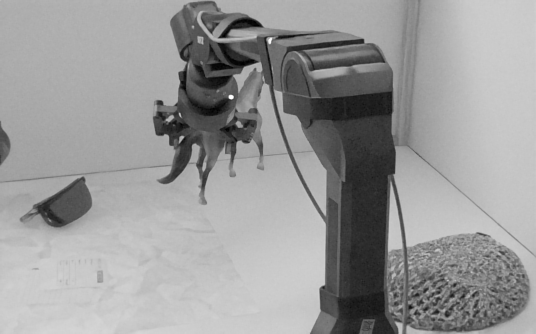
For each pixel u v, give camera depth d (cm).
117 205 167.8
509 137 158.2
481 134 166.9
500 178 162.2
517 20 152.4
